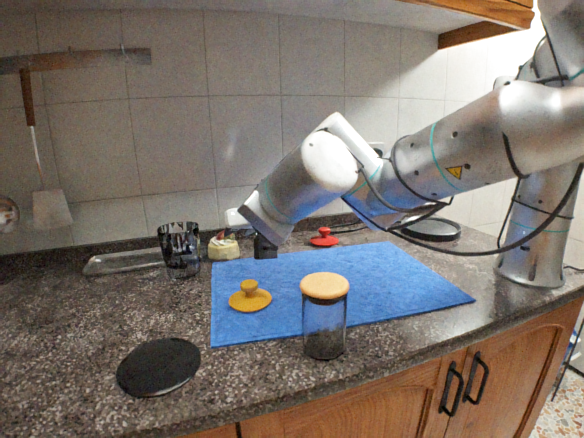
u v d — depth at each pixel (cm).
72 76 67.4
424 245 48.1
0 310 54.4
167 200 83.4
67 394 36.5
